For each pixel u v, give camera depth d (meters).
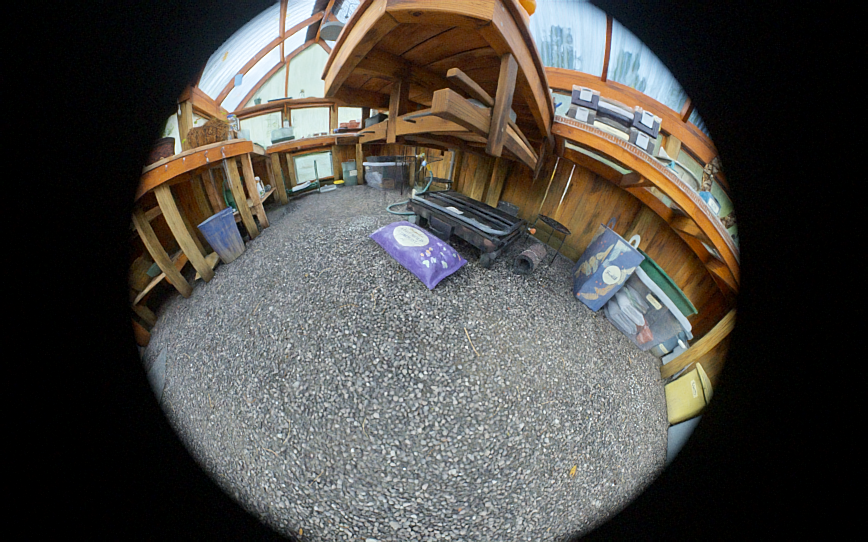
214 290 0.272
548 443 0.156
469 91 0.137
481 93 0.140
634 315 0.365
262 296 0.373
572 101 0.235
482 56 0.141
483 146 0.487
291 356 0.272
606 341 0.387
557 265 0.840
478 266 0.709
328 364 0.298
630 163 0.178
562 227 0.739
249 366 0.187
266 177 1.087
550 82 0.350
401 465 0.145
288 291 0.436
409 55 0.162
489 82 0.262
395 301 0.501
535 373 0.332
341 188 1.778
